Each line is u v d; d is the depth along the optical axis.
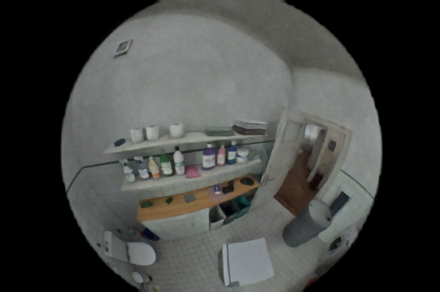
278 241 1.044
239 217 1.629
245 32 0.523
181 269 0.567
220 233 1.317
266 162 1.752
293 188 2.391
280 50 0.757
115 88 0.324
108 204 0.529
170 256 0.734
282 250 0.840
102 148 0.415
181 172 0.803
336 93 0.543
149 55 0.353
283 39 0.481
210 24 0.367
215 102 0.831
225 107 0.900
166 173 0.743
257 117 1.161
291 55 0.762
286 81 1.160
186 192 1.087
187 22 0.276
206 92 0.750
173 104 0.667
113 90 0.319
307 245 0.699
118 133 0.492
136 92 0.461
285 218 1.504
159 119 0.659
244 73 0.813
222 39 0.523
